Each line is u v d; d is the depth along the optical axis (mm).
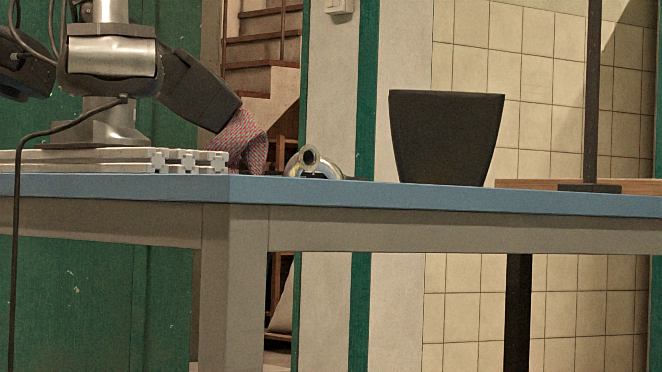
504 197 1699
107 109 1728
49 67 2244
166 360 4911
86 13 2112
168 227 1543
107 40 1738
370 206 1564
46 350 4554
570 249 1791
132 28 1761
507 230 1717
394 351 3995
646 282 4891
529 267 2709
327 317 4075
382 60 3954
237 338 1463
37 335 4530
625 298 4821
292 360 4183
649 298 4843
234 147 2089
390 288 3983
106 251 4707
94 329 4679
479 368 4377
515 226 1726
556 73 4586
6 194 1817
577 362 4668
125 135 1719
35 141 4515
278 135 8080
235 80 8250
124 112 1737
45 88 2235
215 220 1475
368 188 1561
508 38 4443
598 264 4729
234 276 1460
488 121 2303
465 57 4324
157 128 4877
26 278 4500
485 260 4389
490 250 1699
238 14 8903
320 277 4106
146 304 4857
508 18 4441
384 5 3956
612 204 1826
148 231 1574
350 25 4041
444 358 4282
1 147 4432
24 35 2212
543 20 4544
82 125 1705
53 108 4559
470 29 4336
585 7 4677
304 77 4186
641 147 4866
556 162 4591
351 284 3989
